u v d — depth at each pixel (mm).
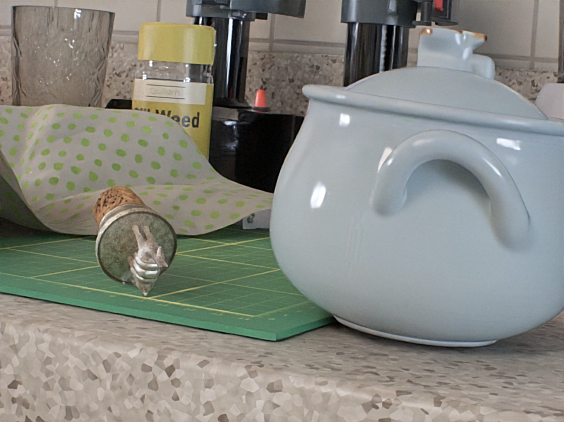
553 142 383
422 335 391
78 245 546
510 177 363
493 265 372
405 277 372
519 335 431
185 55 736
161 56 736
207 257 540
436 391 342
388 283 375
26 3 1147
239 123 842
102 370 376
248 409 356
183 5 1076
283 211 401
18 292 432
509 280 374
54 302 427
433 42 411
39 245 536
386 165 364
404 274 372
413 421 335
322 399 346
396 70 409
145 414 371
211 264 521
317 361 369
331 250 382
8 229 602
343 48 1015
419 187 371
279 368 356
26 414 390
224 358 364
